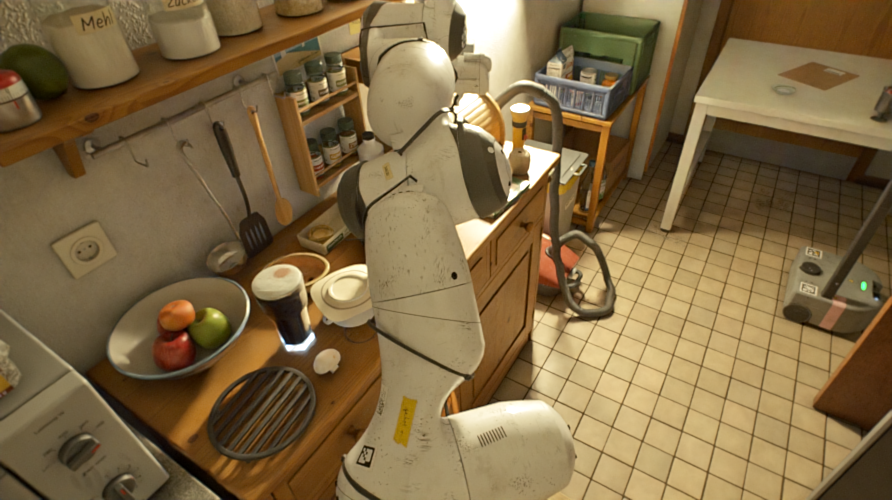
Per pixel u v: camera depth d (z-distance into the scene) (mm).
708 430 1723
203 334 916
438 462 480
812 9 2492
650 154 2821
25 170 766
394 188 554
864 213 2626
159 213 978
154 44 857
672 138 3260
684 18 2365
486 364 1632
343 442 967
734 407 1787
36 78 643
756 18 2638
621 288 2265
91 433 594
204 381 918
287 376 900
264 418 856
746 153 3053
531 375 1923
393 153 596
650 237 2535
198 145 1003
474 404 1655
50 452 558
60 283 862
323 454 917
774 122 2005
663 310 2154
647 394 1841
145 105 696
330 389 896
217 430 821
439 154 565
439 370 480
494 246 1340
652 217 2662
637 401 1820
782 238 2493
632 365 1942
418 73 586
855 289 1990
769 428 1720
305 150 1172
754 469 1613
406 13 825
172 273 1045
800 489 1559
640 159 2868
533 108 2327
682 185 2366
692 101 3075
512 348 1841
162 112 919
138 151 905
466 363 492
